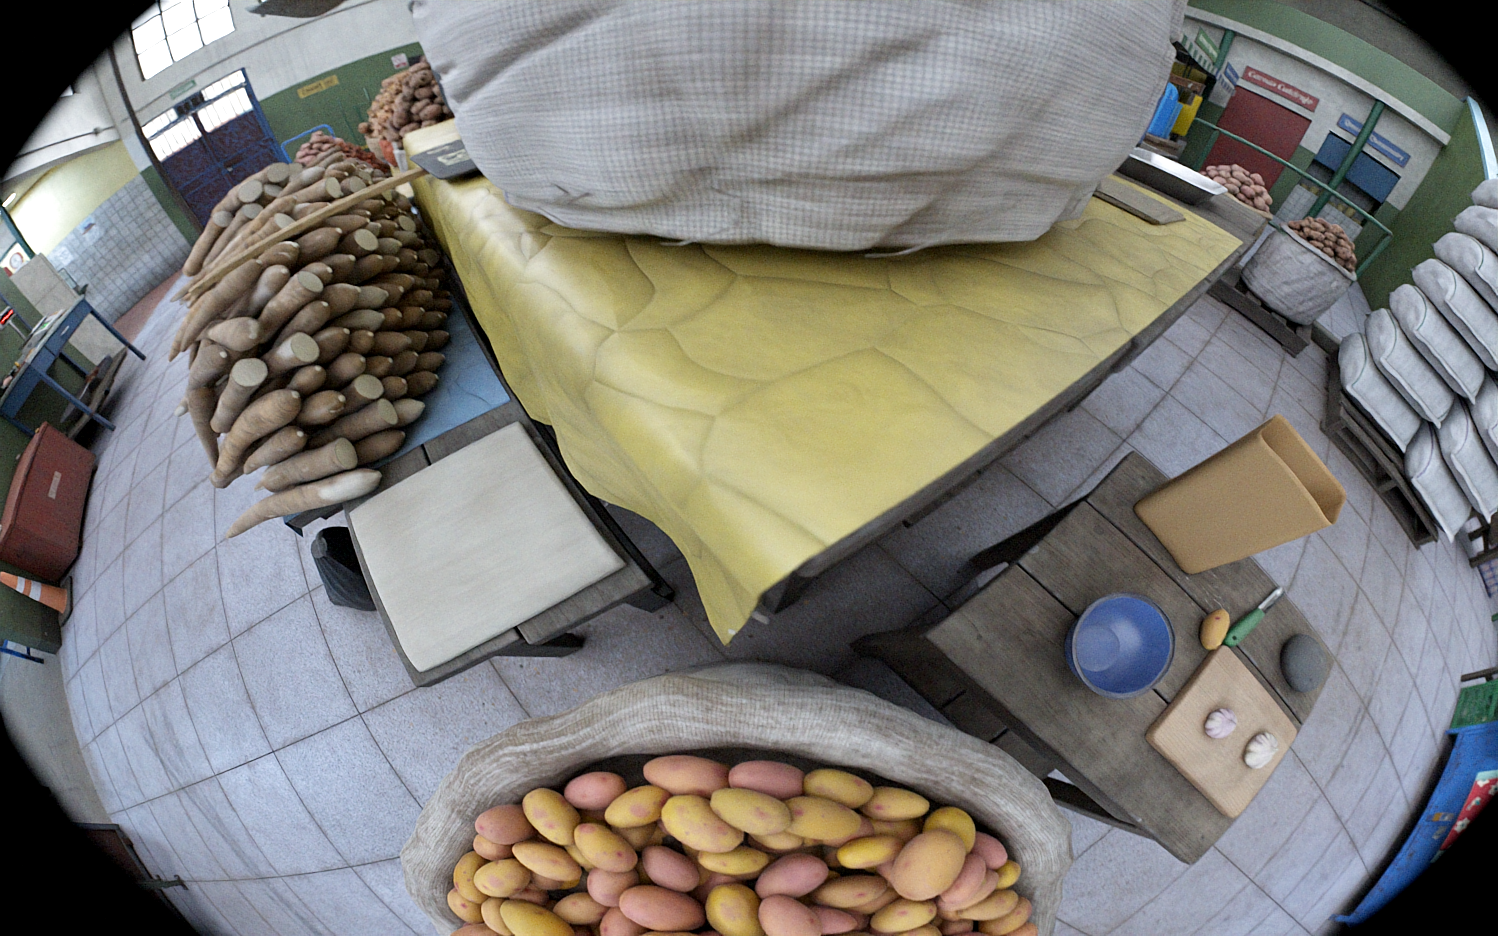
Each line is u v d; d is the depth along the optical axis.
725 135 0.116
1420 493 0.800
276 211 0.326
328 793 0.479
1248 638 0.339
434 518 0.463
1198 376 1.297
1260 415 1.205
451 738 0.635
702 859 0.156
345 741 0.578
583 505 0.492
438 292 0.684
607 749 0.216
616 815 0.170
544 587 0.420
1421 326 0.653
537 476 0.497
